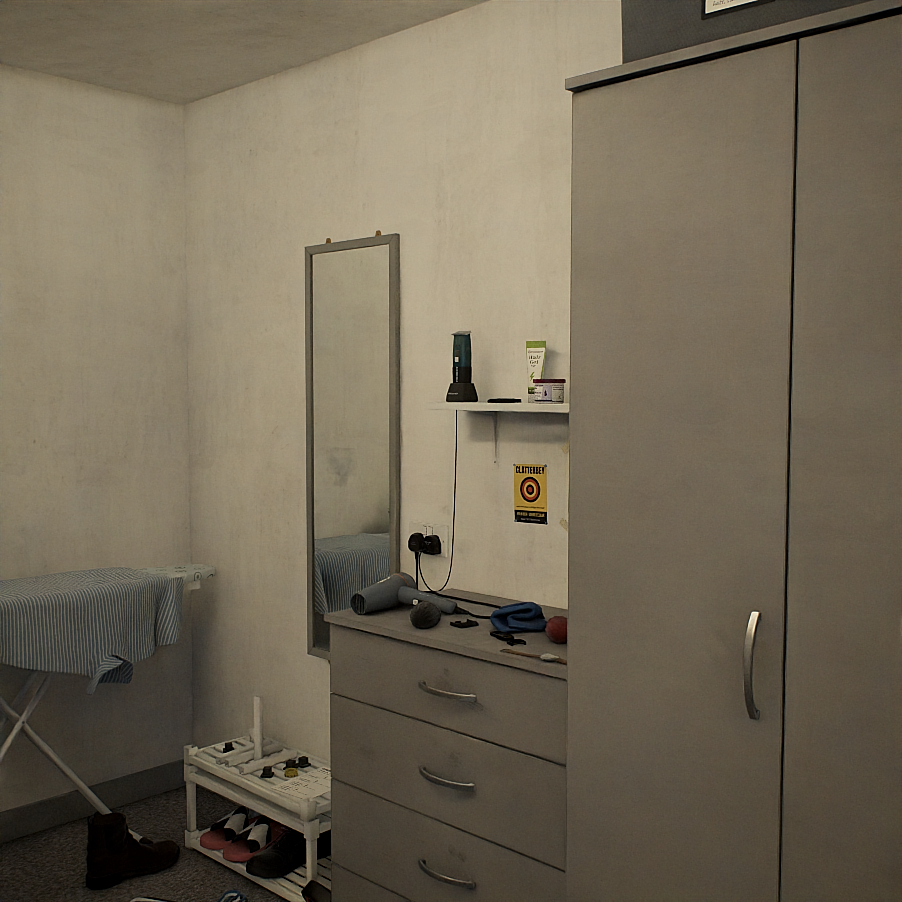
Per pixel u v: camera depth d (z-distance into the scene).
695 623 1.630
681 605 1.646
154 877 3.015
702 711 1.628
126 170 3.460
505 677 2.096
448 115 2.748
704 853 1.637
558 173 2.507
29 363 3.252
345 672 2.441
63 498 3.351
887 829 1.436
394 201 2.904
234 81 3.329
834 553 1.471
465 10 2.691
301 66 3.158
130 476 3.519
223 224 3.475
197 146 3.560
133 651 3.103
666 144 1.629
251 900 2.880
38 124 3.239
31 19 2.772
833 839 1.490
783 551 1.524
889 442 1.411
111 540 3.479
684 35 1.692
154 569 3.412
